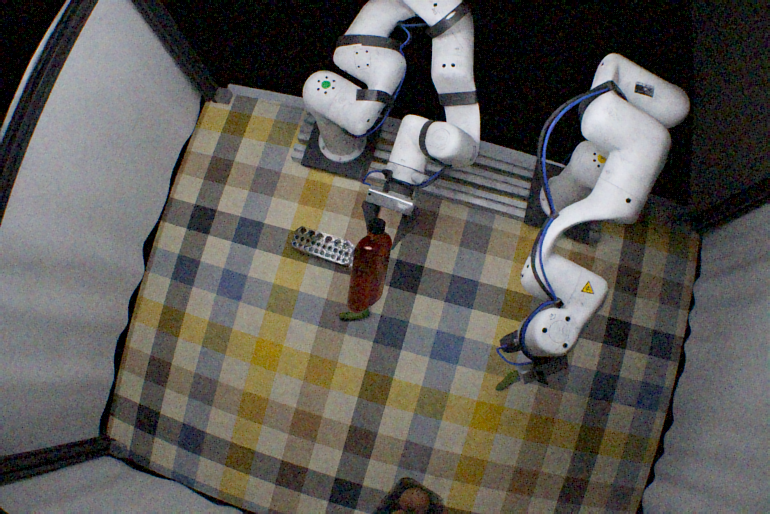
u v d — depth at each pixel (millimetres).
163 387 1332
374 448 1296
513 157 1421
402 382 1324
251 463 1294
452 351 1334
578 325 771
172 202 1420
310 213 1404
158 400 1325
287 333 1351
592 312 774
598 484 1261
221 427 1311
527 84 2438
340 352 1340
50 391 1028
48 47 736
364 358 1336
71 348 1121
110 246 1205
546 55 2465
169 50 1167
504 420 1301
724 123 2020
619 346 1324
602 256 1366
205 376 1335
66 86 866
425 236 1386
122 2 938
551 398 1307
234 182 1425
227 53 2509
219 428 1311
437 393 1317
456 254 1376
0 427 840
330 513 1267
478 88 2437
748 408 917
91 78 934
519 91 2431
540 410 1302
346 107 1072
